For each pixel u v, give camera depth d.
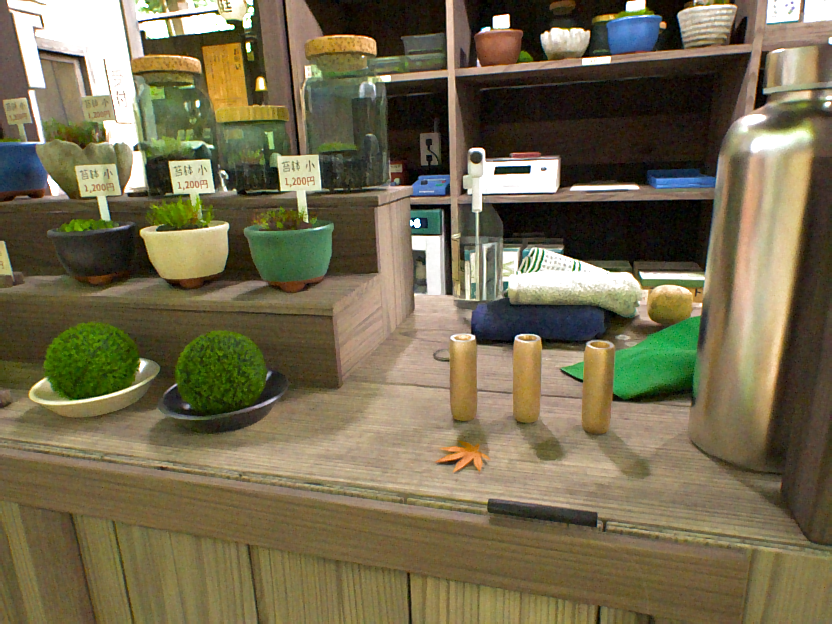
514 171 1.786
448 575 0.355
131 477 0.412
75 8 2.604
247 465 0.413
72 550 0.459
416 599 0.382
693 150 1.970
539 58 2.043
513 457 0.407
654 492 0.359
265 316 0.536
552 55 1.653
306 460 0.416
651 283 1.753
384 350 0.636
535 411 0.453
